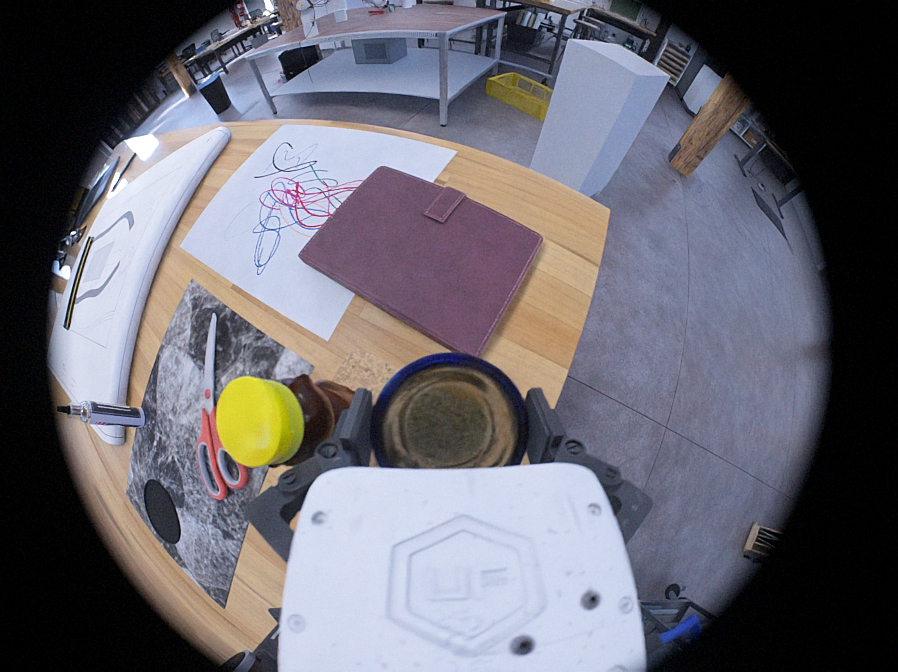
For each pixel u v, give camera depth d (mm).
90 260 305
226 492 214
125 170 430
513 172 316
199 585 176
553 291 275
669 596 780
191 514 206
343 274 261
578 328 265
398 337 264
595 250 288
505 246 268
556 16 2569
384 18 1042
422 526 67
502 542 61
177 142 414
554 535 62
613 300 1311
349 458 112
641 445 1125
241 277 283
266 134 361
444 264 262
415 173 314
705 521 958
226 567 191
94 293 260
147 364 256
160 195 287
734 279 1378
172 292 283
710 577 811
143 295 265
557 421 122
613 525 62
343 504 72
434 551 60
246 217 307
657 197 1529
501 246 267
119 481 204
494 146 1585
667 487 1053
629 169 1591
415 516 70
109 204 373
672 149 1758
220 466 217
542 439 122
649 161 1648
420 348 261
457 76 1543
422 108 1720
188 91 2506
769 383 1157
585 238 292
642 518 77
